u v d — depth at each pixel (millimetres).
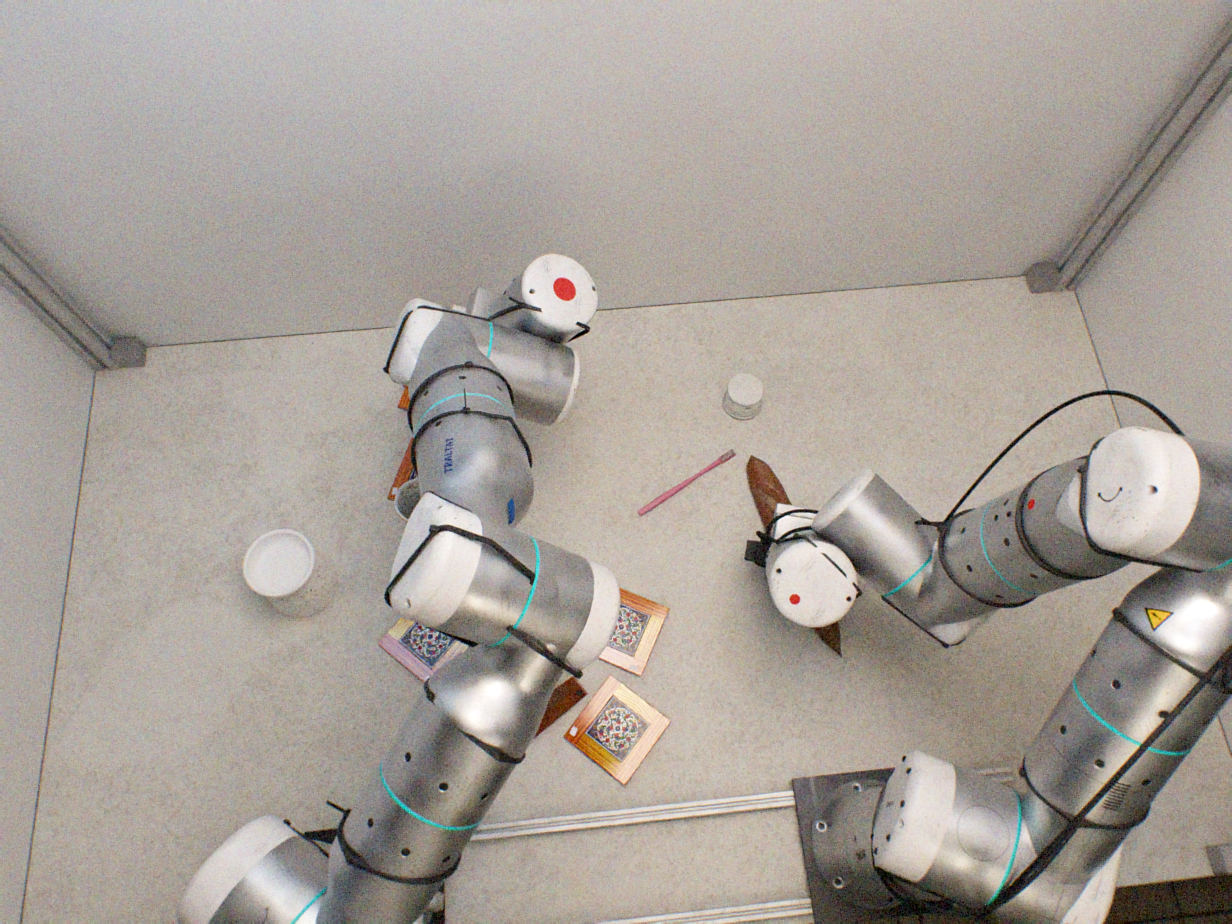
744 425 1525
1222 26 1163
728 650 1382
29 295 1352
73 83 1062
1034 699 1360
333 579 1390
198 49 1038
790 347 1584
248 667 1362
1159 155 1318
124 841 1269
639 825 1286
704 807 1280
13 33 995
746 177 1330
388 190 1278
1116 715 777
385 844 792
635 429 1520
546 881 1257
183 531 1442
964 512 1004
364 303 1517
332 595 1396
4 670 1243
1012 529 867
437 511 756
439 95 1134
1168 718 672
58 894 1243
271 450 1497
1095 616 1409
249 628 1385
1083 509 750
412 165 1239
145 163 1186
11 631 1265
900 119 1255
